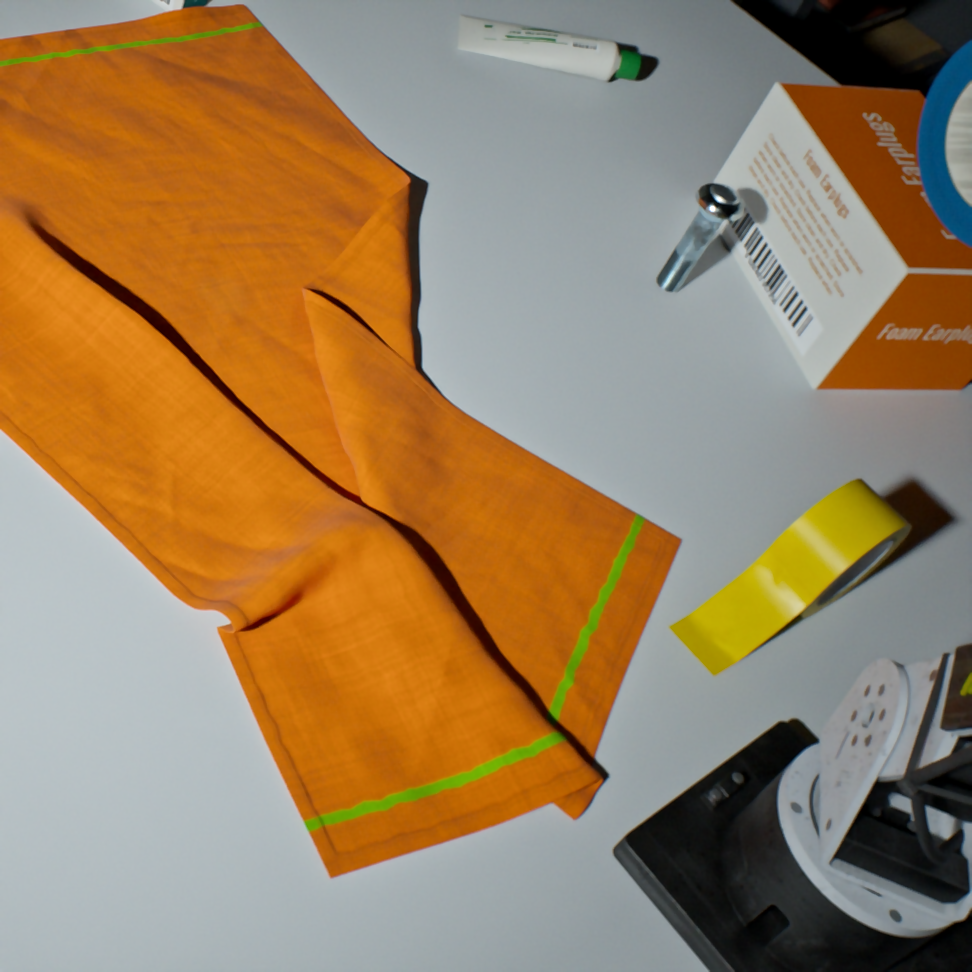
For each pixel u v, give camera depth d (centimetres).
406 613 86.3
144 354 96.6
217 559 88.3
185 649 84.0
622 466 100.1
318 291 105.4
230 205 110.0
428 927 75.8
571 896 78.4
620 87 130.8
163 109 116.1
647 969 76.5
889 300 102.5
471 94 125.7
